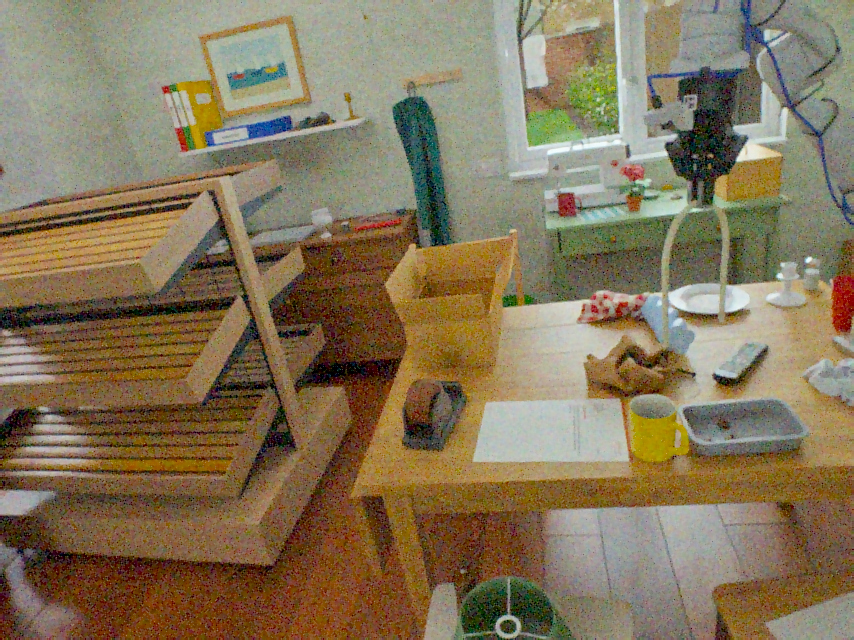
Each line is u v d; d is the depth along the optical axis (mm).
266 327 1953
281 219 3184
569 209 2581
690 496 1054
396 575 1828
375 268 2758
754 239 2850
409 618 1672
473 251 1657
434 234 3072
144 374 1722
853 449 953
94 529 2005
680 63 699
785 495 1022
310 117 2823
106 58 2937
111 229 1784
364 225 2873
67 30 2720
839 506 1760
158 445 1973
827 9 2387
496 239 2103
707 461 993
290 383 2090
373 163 2973
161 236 1659
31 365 1909
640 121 2764
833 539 1655
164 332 1882
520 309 1726
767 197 2366
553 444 1110
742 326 1401
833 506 1765
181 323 1901
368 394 2928
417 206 2939
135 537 1973
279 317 2954
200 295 2083
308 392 2556
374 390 2955
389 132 2893
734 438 1019
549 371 1366
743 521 1778
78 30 2790
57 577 2070
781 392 1133
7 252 1842
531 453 1097
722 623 1077
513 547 1852
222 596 1866
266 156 3041
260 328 1951
